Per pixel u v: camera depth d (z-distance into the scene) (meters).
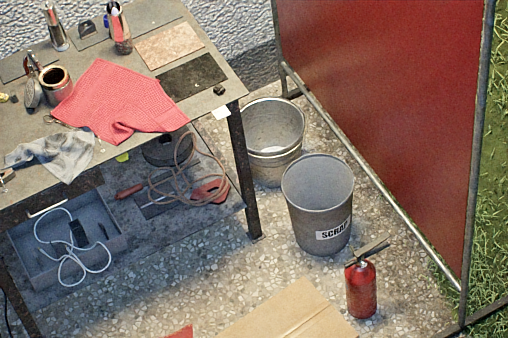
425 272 4.073
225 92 3.561
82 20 3.721
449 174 3.361
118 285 4.176
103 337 4.047
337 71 3.875
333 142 4.484
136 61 3.685
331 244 4.087
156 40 3.726
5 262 4.293
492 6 2.632
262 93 4.683
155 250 3.971
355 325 3.970
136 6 3.836
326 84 4.053
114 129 3.507
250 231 4.208
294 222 4.039
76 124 3.539
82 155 3.458
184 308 4.086
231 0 4.244
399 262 4.110
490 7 2.634
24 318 3.870
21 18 3.811
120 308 4.110
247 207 4.055
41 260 3.981
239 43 4.436
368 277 3.781
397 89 3.434
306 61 4.147
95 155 3.458
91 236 4.022
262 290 4.098
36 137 3.528
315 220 3.933
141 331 4.046
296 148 4.221
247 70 4.577
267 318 3.740
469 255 3.516
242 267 4.168
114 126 3.498
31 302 3.892
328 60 3.910
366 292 3.831
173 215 4.056
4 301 4.186
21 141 3.525
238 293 4.101
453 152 3.255
